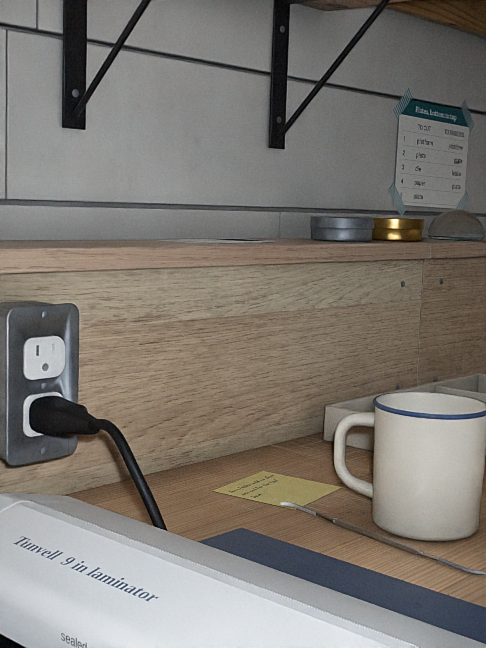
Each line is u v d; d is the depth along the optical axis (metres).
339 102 1.123
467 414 0.665
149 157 0.919
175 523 0.700
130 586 0.415
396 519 0.683
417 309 1.105
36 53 0.815
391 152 1.211
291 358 0.946
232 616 0.386
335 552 0.652
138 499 0.753
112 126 0.883
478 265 1.197
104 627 0.393
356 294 1.015
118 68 0.881
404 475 0.675
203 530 0.687
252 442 0.917
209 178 0.981
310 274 0.955
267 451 0.912
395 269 1.063
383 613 0.403
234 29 0.984
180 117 0.943
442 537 0.675
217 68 0.973
